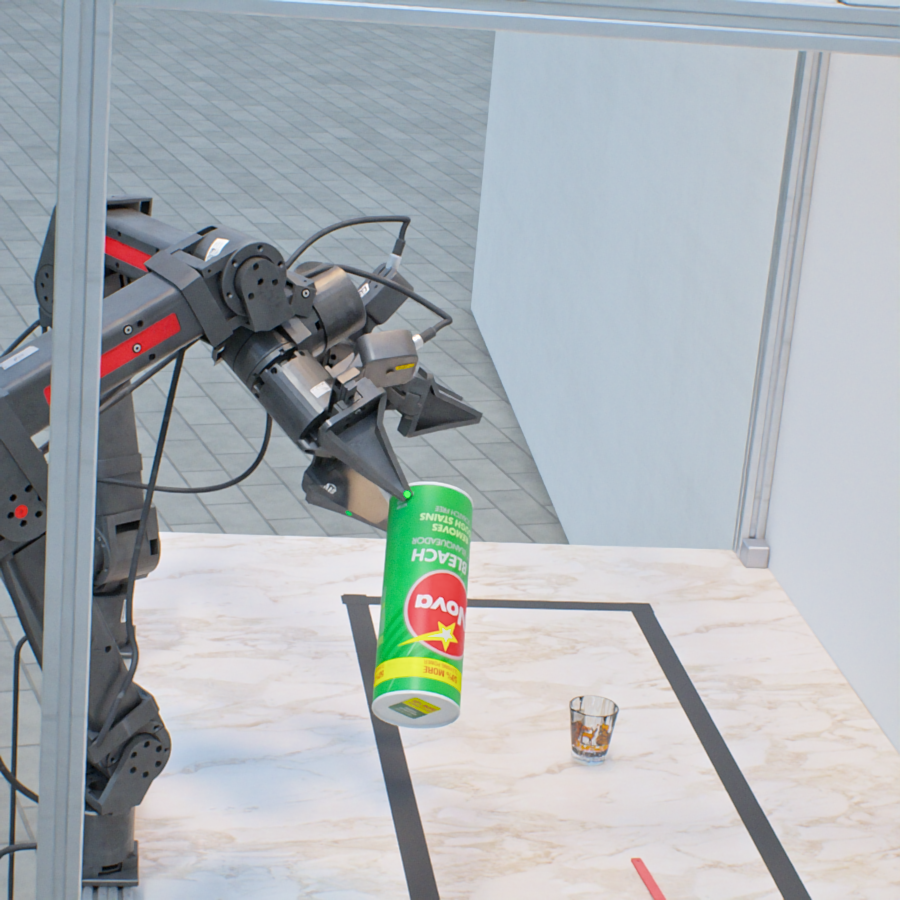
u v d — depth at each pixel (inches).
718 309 142.20
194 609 97.96
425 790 83.81
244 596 99.79
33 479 66.94
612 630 99.64
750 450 107.86
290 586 101.32
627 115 173.78
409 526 69.34
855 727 92.20
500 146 240.97
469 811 82.54
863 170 96.88
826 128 102.06
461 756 86.71
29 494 67.12
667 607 102.70
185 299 69.21
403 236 80.20
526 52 225.92
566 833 81.57
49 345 67.90
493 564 105.92
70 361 56.75
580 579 105.05
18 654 90.97
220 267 69.56
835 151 100.68
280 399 71.22
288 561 104.13
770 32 56.10
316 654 94.56
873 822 84.39
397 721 68.61
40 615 69.53
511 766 86.26
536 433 209.21
